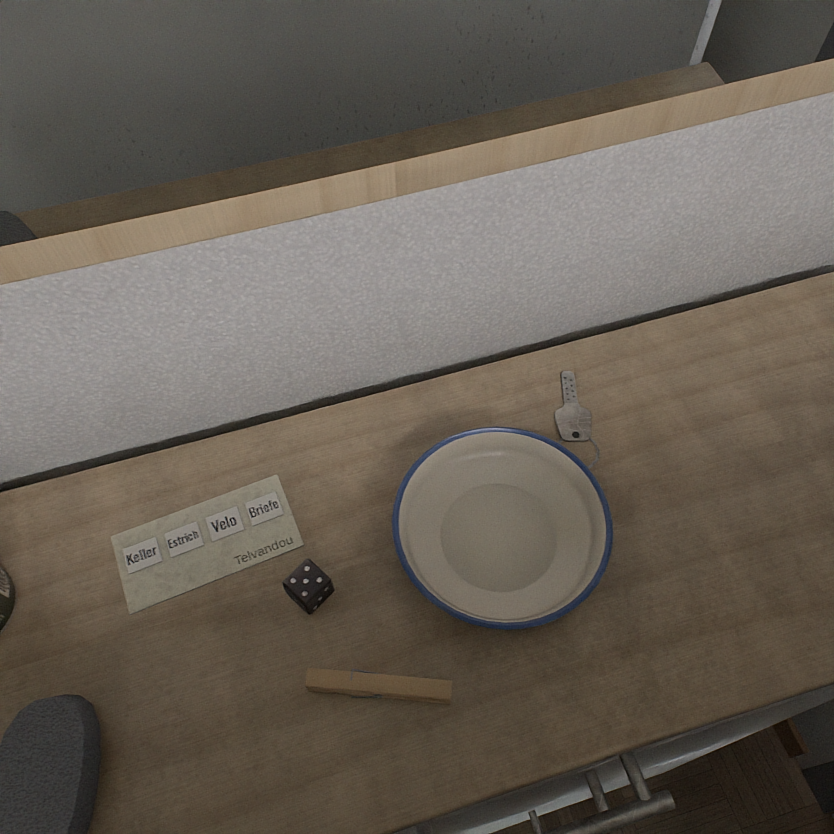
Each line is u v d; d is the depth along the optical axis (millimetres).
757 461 465
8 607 418
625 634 414
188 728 394
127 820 374
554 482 446
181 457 472
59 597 429
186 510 453
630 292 512
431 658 409
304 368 474
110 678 407
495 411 485
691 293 536
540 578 424
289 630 418
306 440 477
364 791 378
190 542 442
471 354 517
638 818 447
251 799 377
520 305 487
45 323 381
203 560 437
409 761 385
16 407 427
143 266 368
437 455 442
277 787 380
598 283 492
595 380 496
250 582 431
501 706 397
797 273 556
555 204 418
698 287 532
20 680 408
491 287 462
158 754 388
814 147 444
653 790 1288
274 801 377
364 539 443
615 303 518
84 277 364
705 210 462
